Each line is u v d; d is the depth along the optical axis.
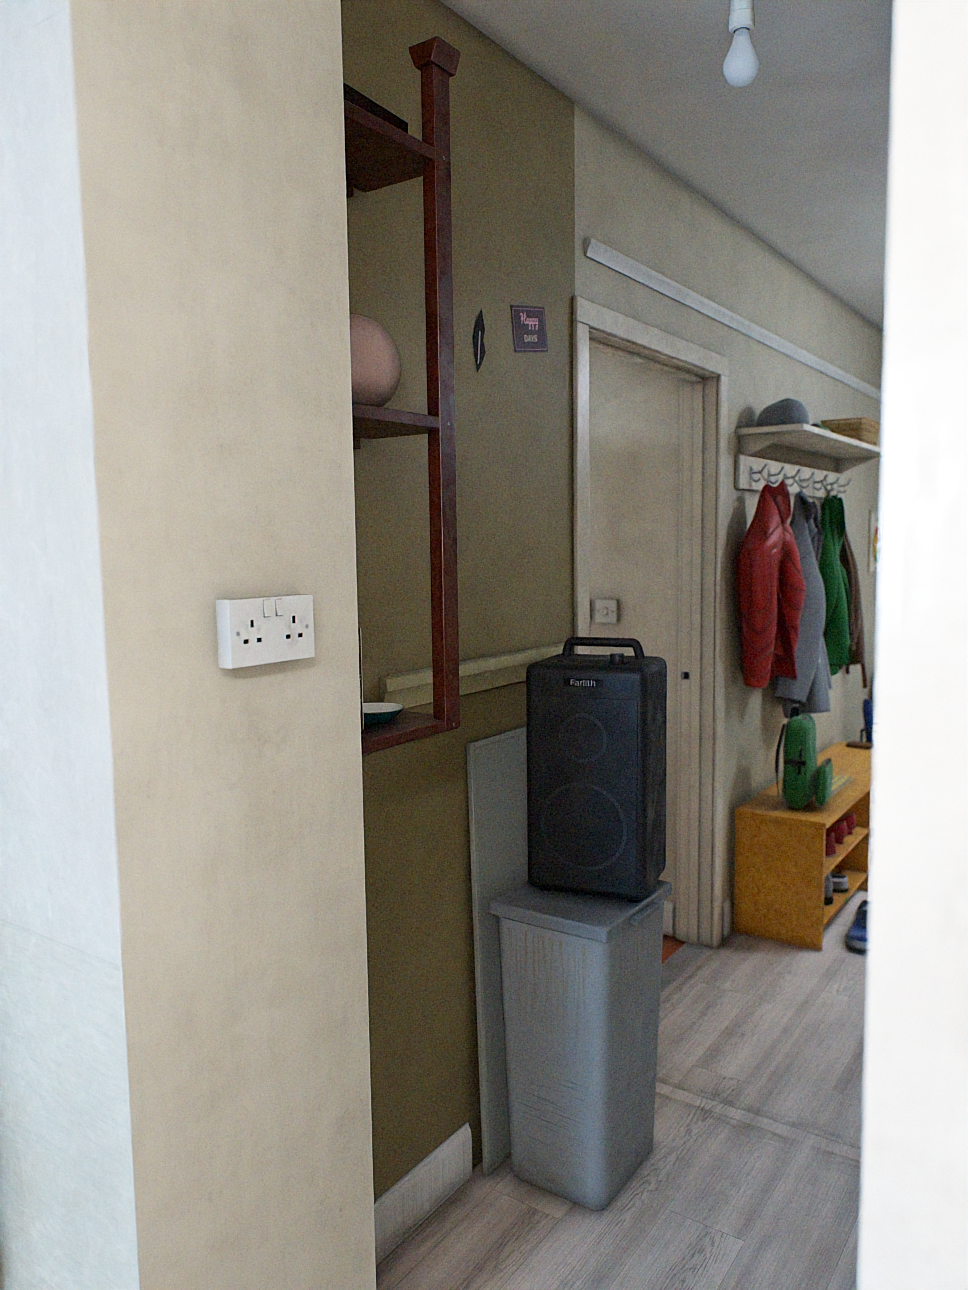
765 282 3.568
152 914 1.151
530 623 2.321
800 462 4.025
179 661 1.165
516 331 2.207
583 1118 2.068
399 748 1.933
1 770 1.235
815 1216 2.060
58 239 1.058
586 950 2.011
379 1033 1.923
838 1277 1.889
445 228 1.654
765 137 2.602
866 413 4.896
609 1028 2.035
